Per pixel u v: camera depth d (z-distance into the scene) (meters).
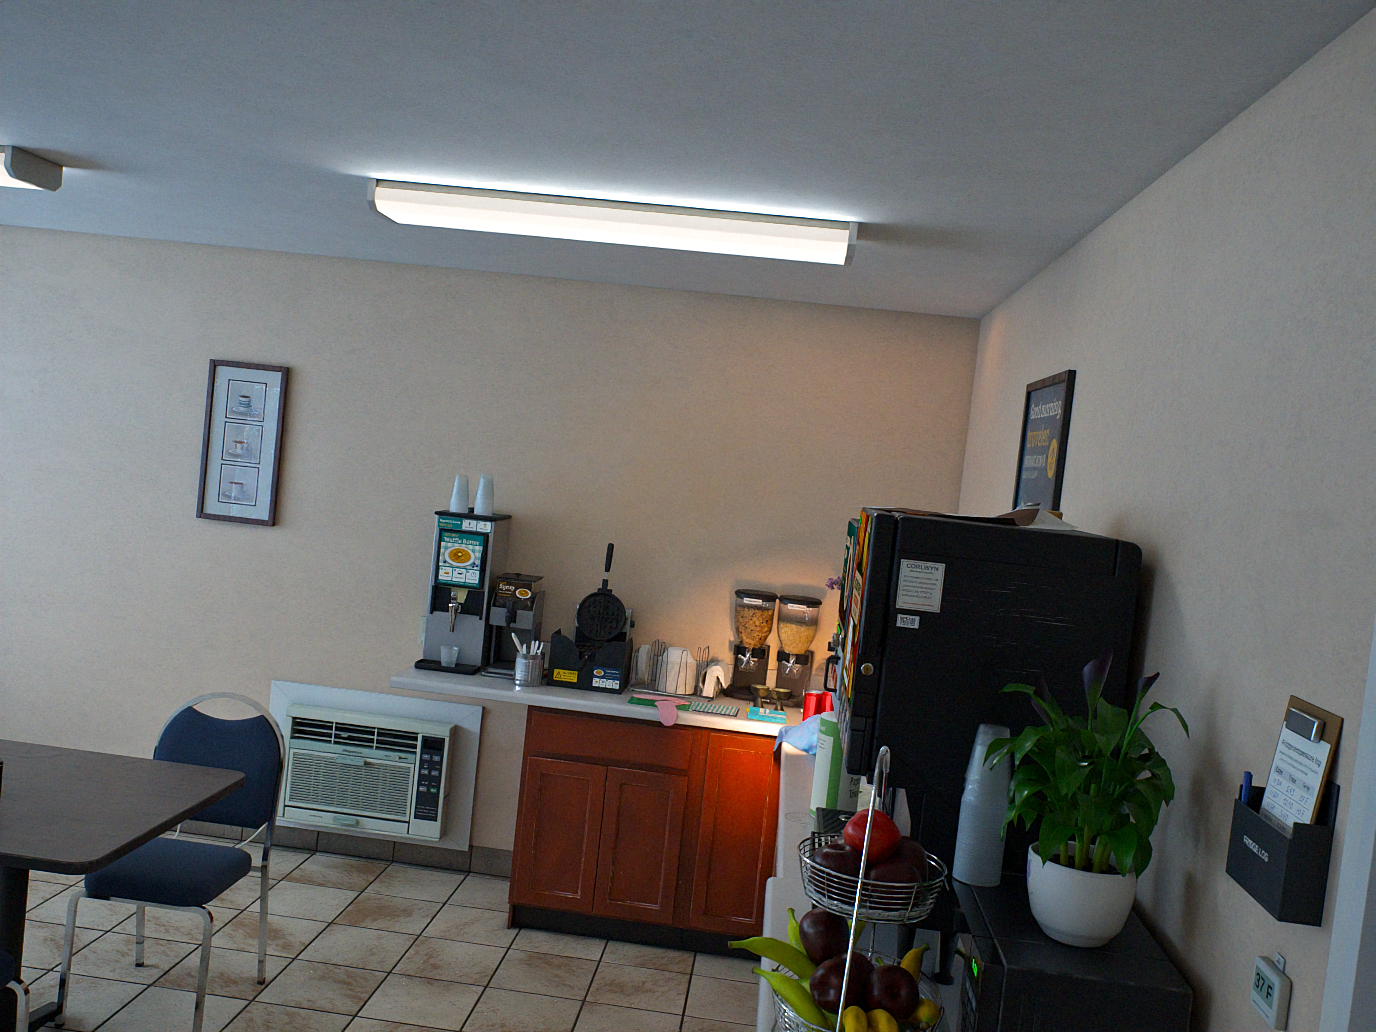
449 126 2.748
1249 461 1.859
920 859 2.006
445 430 5.168
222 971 4.069
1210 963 1.792
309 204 3.961
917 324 4.978
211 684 5.304
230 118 2.896
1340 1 1.591
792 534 5.057
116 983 3.907
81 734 5.366
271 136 3.039
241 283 5.221
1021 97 2.117
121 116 2.997
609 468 5.113
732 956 4.631
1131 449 2.520
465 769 5.202
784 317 5.024
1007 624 2.276
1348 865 1.387
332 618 5.245
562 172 3.092
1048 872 1.871
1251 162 1.997
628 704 4.567
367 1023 3.824
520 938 4.597
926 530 2.282
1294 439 1.701
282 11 2.083
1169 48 1.817
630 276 4.817
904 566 2.287
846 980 1.850
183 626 5.305
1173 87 1.984
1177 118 2.139
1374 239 1.524
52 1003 3.648
